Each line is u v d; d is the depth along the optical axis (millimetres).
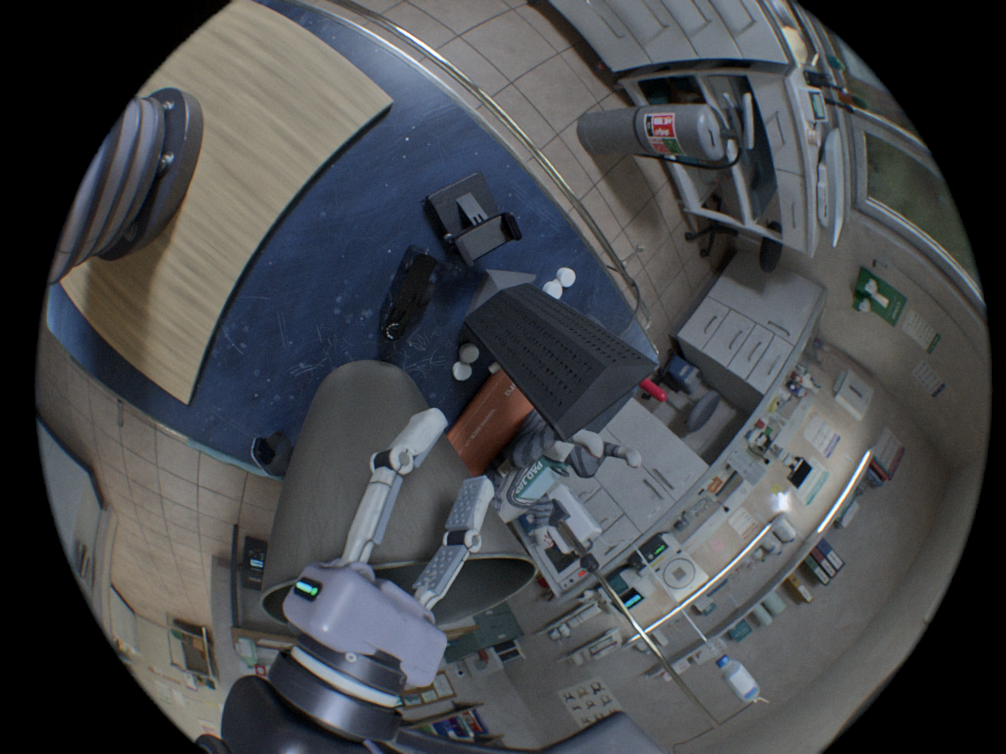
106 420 410
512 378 291
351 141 215
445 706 1415
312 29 83
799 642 781
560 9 429
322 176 224
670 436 1666
